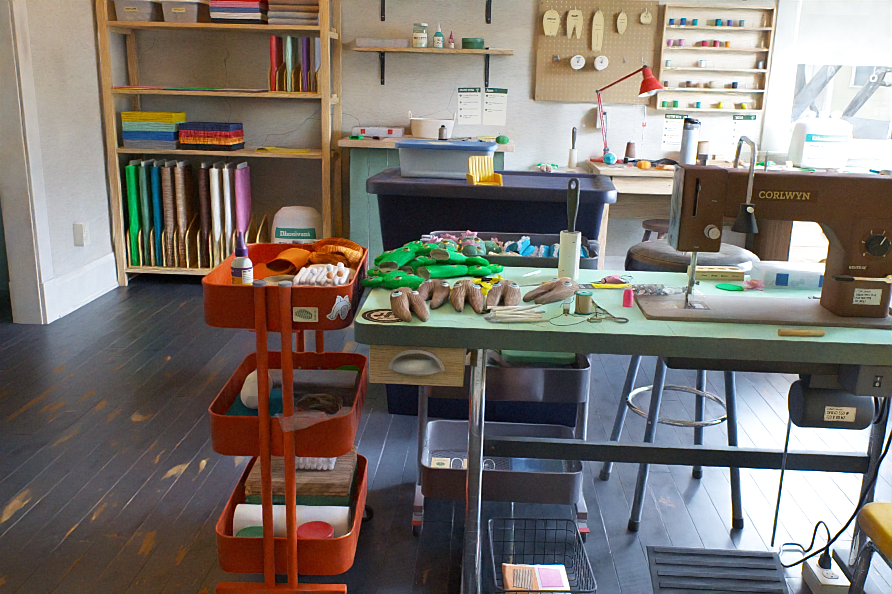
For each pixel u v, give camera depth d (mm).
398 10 4524
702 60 4460
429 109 4651
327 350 3608
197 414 2899
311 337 3781
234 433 1704
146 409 2930
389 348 1512
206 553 2063
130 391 3091
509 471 2095
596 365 3506
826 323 1525
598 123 4575
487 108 4632
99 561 2019
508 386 2039
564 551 2113
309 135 4723
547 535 2185
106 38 4253
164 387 3138
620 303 1651
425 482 2124
